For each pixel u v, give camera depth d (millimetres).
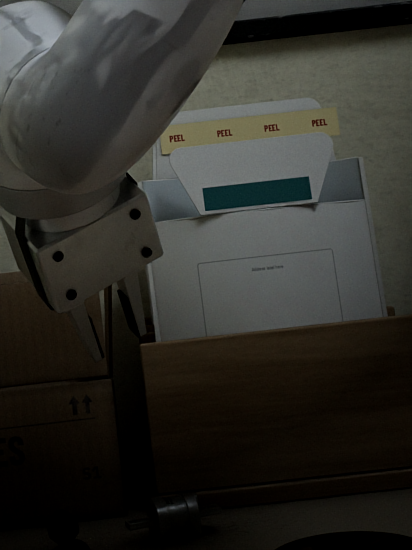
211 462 840
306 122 946
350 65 1127
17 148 548
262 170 887
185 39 544
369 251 896
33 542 802
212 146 891
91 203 607
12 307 853
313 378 846
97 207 621
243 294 869
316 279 872
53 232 624
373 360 846
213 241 881
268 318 864
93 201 607
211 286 876
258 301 867
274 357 848
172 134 947
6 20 585
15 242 652
